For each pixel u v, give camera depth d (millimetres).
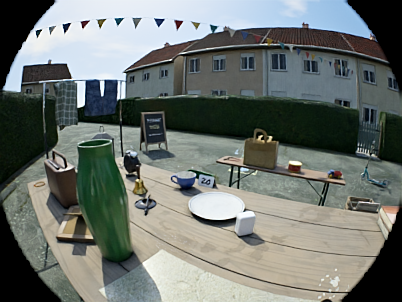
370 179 2338
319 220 532
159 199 719
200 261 403
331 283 256
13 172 2222
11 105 2102
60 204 569
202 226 555
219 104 6843
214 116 7019
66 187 542
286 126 5679
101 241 336
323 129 4998
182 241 479
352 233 413
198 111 7381
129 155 913
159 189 808
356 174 2837
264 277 335
